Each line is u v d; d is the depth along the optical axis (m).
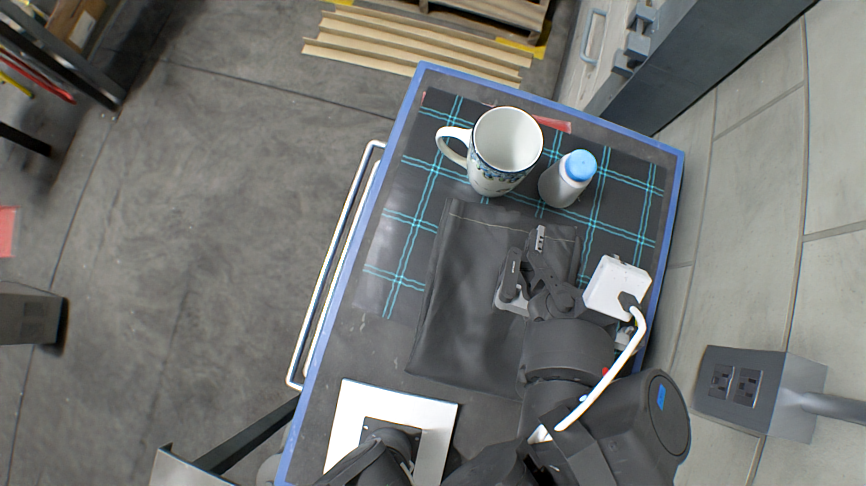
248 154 1.626
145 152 1.620
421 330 0.554
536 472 0.247
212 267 1.551
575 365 0.280
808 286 0.335
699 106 0.659
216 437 1.448
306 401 0.555
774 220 0.410
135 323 1.506
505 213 0.587
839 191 0.320
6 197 1.573
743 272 0.444
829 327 0.296
